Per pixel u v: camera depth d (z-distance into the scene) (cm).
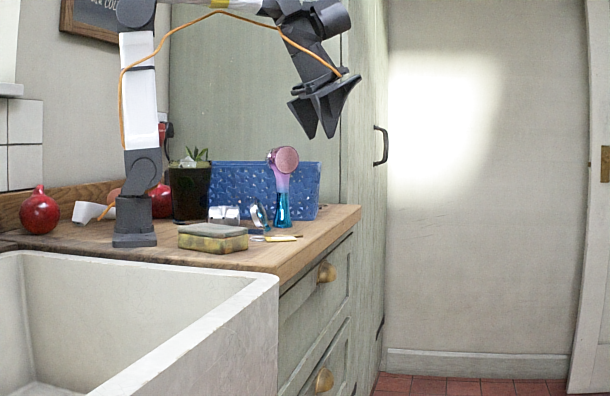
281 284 76.7
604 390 209.4
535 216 231.4
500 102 231.2
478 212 237.7
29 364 82.2
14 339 79.1
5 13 95.5
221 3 90.9
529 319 235.4
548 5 221.2
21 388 79.3
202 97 155.3
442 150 239.4
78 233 94.7
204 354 48.5
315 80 94.6
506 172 233.2
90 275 78.1
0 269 76.9
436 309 245.9
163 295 75.1
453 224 240.9
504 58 228.9
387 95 236.6
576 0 217.5
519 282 235.5
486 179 235.7
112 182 128.9
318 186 125.2
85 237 90.9
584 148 223.2
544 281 232.5
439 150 239.7
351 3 147.1
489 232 237.2
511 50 227.7
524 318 236.0
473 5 229.9
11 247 83.2
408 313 249.3
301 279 95.6
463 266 241.3
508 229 235.0
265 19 148.8
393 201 246.7
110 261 78.4
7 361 76.9
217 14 152.1
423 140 241.1
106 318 77.9
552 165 227.7
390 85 242.6
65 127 112.9
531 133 228.9
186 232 82.5
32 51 100.0
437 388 233.4
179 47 155.8
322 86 97.2
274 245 87.4
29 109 99.9
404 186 245.0
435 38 235.7
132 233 89.9
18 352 79.8
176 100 157.4
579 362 211.3
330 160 147.8
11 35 95.4
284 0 91.5
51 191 106.6
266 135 151.5
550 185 228.6
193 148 157.3
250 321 60.3
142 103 88.9
